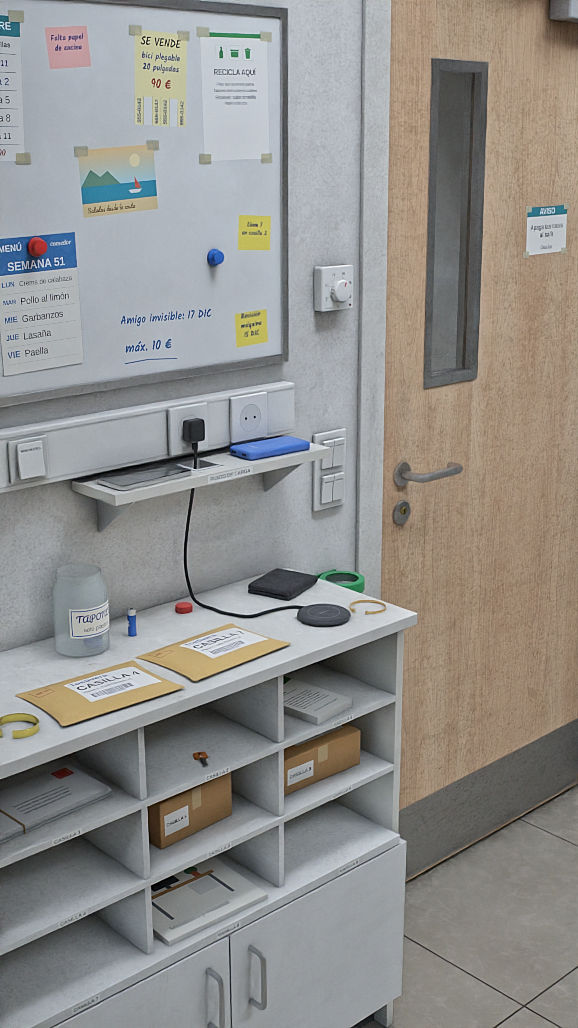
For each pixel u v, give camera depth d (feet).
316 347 7.887
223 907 6.892
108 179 6.538
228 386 7.459
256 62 7.036
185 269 7.009
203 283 7.117
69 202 6.410
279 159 7.305
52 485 6.755
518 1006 8.361
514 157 8.822
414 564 9.008
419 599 9.133
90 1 6.240
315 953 7.365
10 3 5.948
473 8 8.215
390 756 7.615
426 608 9.212
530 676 10.362
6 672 6.481
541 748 10.715
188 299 7.068
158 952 6.556
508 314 9.146
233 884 7.110
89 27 6.268
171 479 6.831
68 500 6.847
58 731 5.827
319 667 7.876
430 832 9.850
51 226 6.369
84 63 6.289
